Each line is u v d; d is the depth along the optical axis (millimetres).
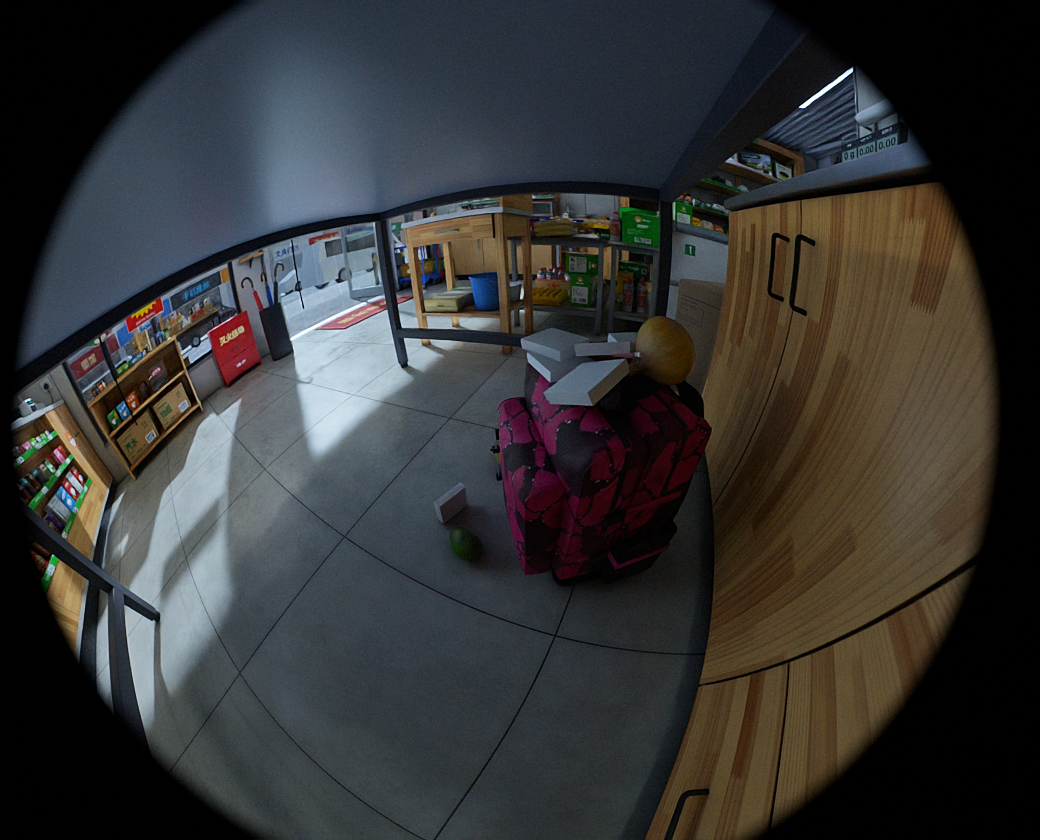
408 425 1091
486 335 1227
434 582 580
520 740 256
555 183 760
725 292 629
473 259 3743
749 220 374
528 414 542
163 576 315
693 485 752
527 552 482
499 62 107
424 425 1086
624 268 2182
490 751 233
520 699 342
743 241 439
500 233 1207
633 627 448
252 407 1324
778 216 244
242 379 1774
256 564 533
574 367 457
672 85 96
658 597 495
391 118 200
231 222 295
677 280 1445
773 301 344
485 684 374
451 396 1249
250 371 1903
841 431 155
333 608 487
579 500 364
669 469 368
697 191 2309
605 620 476
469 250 3680
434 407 1185
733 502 451
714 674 215
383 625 474
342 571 580
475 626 490
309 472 878
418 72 108
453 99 182
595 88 146
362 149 278
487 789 149
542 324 1998
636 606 489
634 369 394
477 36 65
